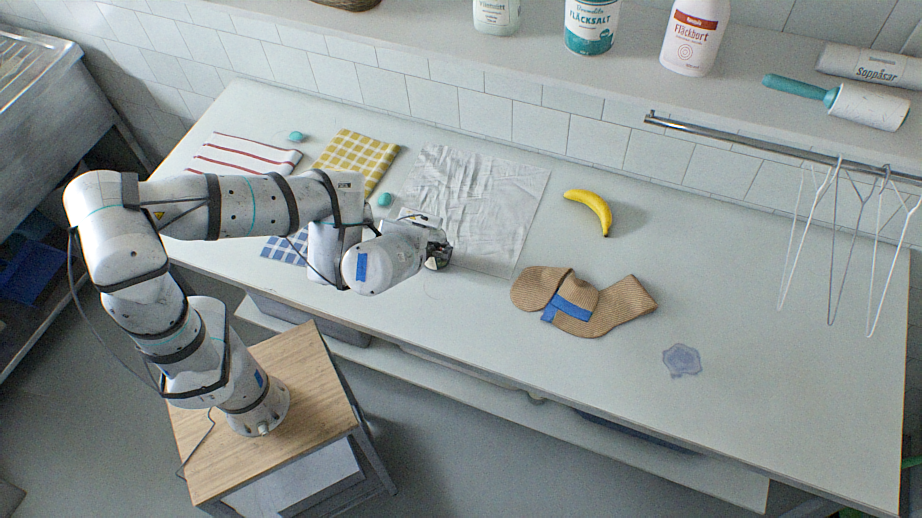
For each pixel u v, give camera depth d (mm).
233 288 2607
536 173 1665
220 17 1773
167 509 2137
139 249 847
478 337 1417
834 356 1340
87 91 2203
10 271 2456
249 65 1898
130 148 2485
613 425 1921
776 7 1150
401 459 2180
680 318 1411
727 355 1356
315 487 1899
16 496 2148
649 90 1101
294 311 2124
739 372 1334
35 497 2187
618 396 1322
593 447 1940
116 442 2278
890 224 1442
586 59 1155
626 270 1488
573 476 2112
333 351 2175
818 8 1122
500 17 1167
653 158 1564
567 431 1972
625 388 1331
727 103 1073
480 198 1631
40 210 2439
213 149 1780
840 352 1344
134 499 2162
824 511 1365
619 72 1131
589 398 1324
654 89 1102
